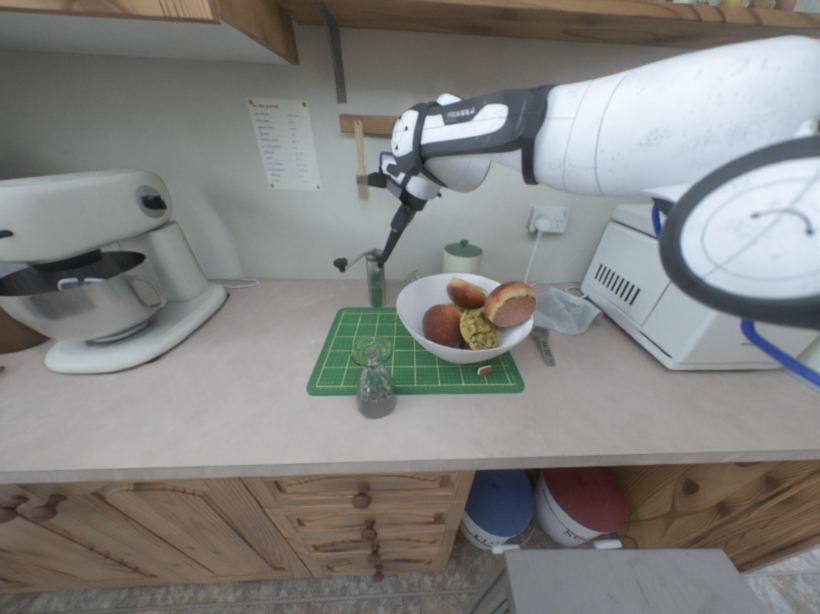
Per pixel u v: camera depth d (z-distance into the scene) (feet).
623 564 1.386
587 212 2.639
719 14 1.532
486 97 0.930
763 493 1.972
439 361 1.884
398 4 1.490
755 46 0.550
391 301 2.569
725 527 2.307
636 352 2.053
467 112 0.983
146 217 1.864
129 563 2.258
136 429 1.394
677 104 0.612
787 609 2.839
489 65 1.988
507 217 2.632
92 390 1.589
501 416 1.534
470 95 2.083
